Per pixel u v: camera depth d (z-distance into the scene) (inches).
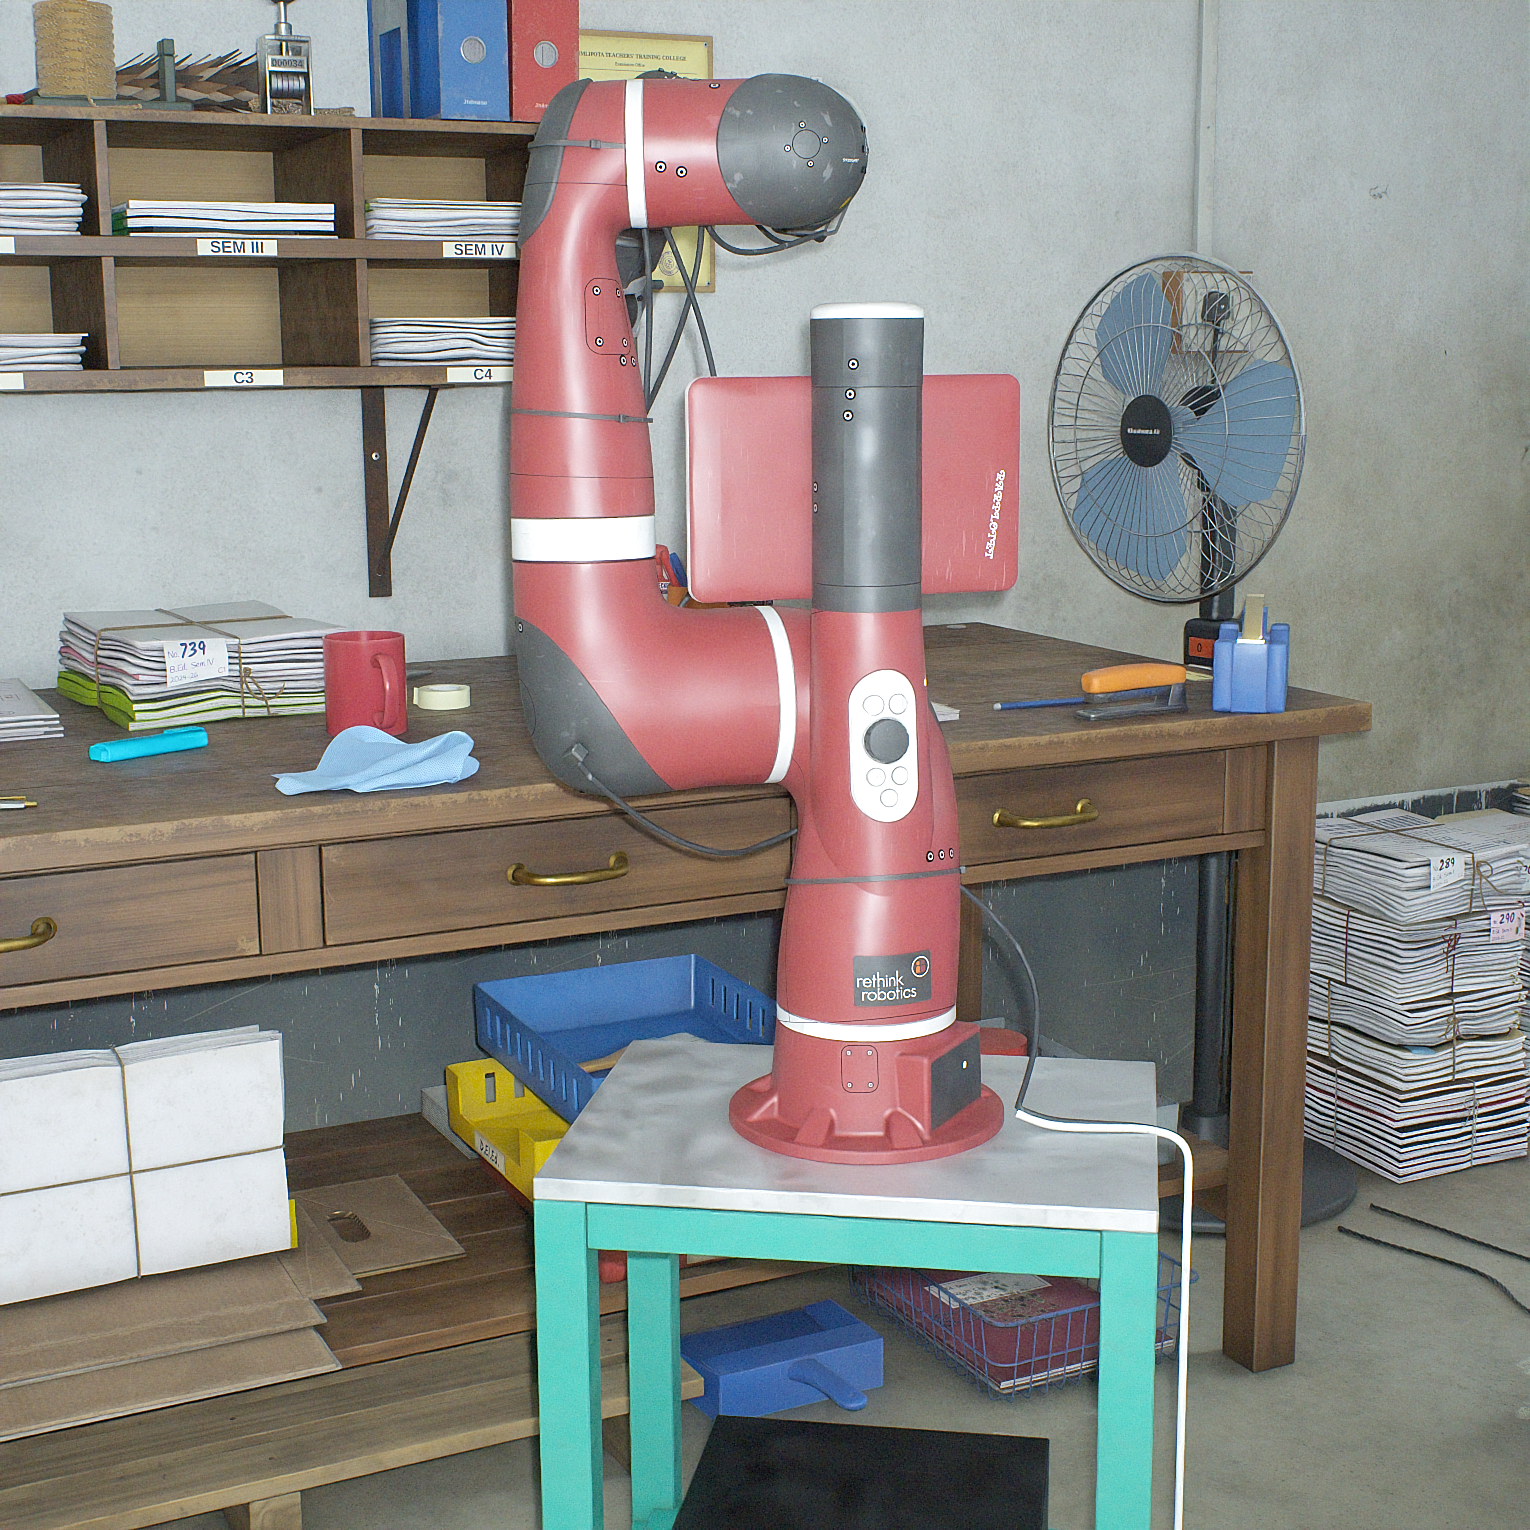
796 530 64.72
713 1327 104.58
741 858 84.54
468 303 107.41
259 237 90.59
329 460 105.97
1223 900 119.35
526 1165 89.30
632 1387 76.34
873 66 115.02
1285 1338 100.02
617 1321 98.12
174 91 91.36
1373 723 136.79
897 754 63.93
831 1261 62.20
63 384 87.70
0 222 86.05
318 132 92.56
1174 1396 97.57
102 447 101.33
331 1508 88.73
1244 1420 95.37
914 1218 61.50
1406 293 132.54
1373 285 131.37
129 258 89.98
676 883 83.51
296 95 91.76
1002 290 120.48
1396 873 120.32
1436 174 132.08
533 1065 93.26
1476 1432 94.18
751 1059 73.37
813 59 113.49
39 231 86.74
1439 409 135.07
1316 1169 120.67
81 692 96.51
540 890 81.13
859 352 62.26
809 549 64.94
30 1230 85.04
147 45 99.39
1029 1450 72.64
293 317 101.47
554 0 93.74
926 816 65.06
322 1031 110.40
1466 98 132.15
